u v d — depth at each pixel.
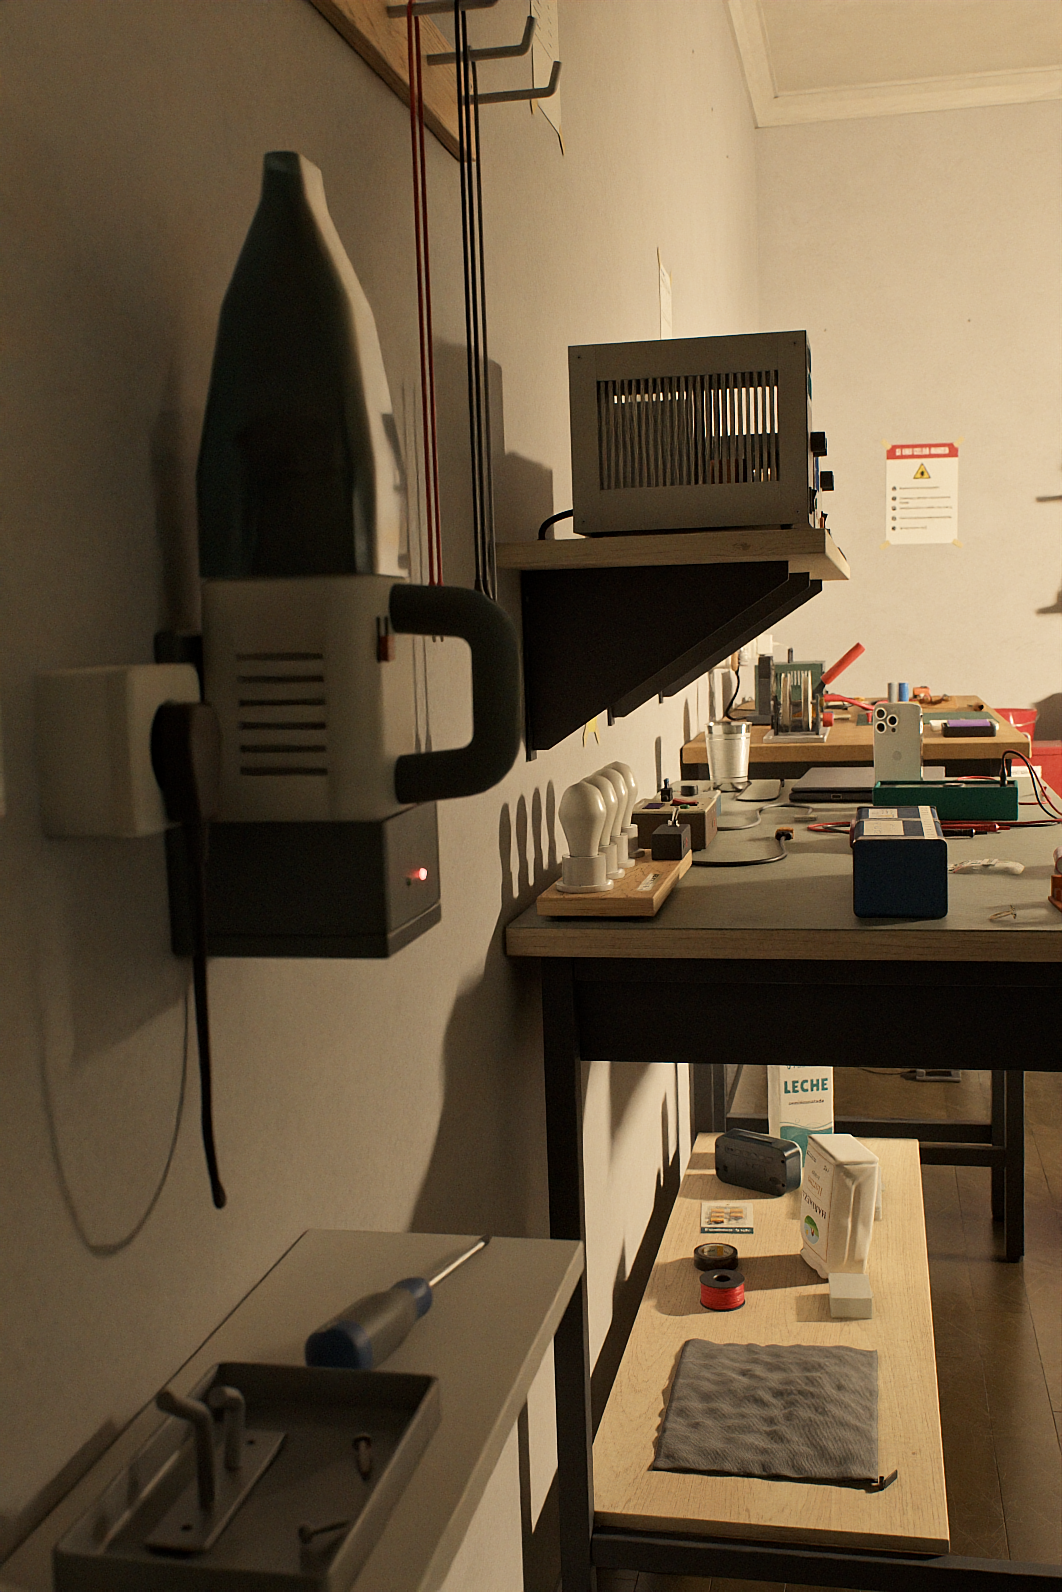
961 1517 1.929
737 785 2.540
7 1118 0.646
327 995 1.021
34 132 0.675
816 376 4.902
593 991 1.539
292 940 0.782
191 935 0.794
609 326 2.141
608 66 2.155
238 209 0.891
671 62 2.839
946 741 2.770
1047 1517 1.923
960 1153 2.671
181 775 0.679
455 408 1.349
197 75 0.839
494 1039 1.461
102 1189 0.724
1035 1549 1.858
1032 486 4.813
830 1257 2.110
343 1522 0.644
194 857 0.695
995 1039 1.468
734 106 4.142
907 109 4.755
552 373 1.757
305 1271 0.914
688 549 1.416
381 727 0.783
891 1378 1.849
